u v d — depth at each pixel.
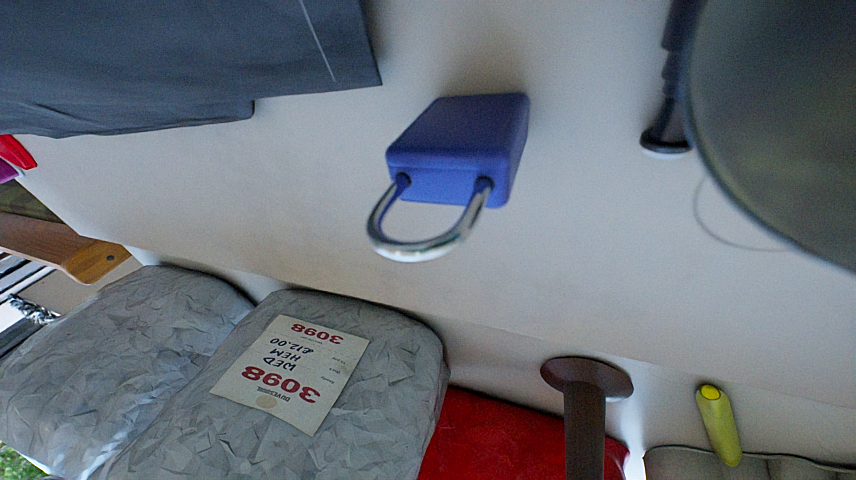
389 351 0.293
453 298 0.238
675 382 0.254
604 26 0.104
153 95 0.139
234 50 0.124
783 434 0.248
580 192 0.145
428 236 0.203
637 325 0.187
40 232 0.680
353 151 0.178
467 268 0.209
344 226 0.228
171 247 0.386
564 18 0.106
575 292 0.188
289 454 0.241
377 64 0.140
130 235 0.412
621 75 0.111
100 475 0.339
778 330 0.155
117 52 0.115
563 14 0.105
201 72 0.131
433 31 0.123
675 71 0.093
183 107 0.172
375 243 0.080
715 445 0.270
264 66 0.132
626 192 0.137
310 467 0.231
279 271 0.319
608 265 0.166
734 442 0.256
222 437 0.259
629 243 0.153
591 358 0.274
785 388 0.178
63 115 0.180
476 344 0.330
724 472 0.282
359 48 0.123
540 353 0.297
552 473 0.315
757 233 0.129
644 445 0.342
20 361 0.374
